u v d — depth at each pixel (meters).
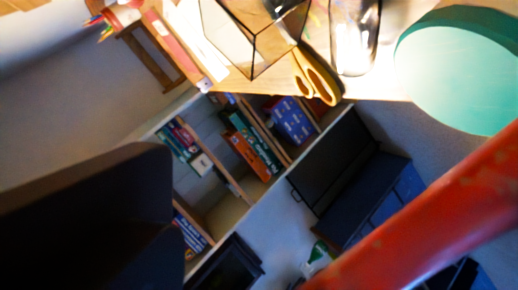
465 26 0.125
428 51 0.145
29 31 1.035
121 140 1.636
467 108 0.151
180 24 0.711
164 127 1.426
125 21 0.944
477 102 0.144
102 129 1.596
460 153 1.762
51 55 1.492
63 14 1.059
